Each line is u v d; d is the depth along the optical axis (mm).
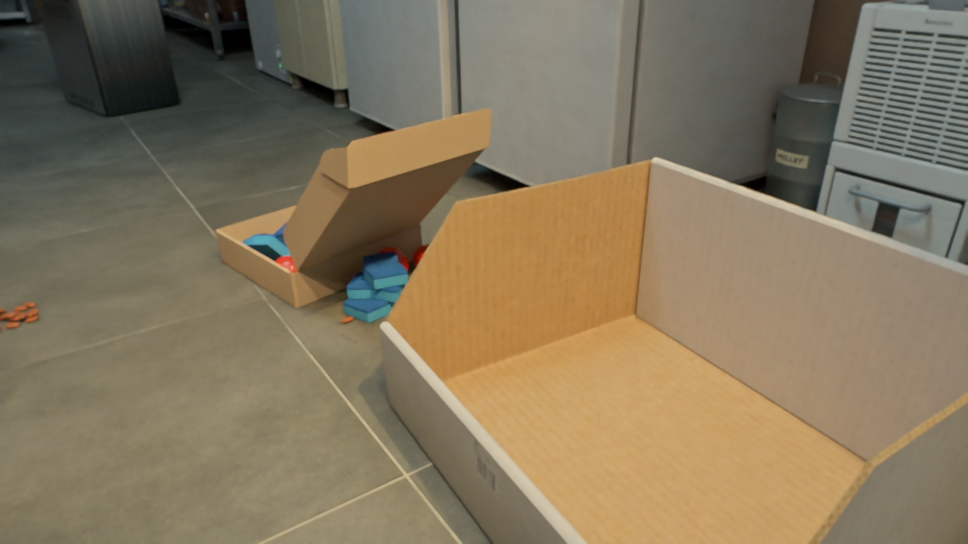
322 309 1272
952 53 1220
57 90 3229
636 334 1166
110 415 997
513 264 1032
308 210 1137
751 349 1002
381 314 1236
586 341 1149
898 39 1288
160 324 1232
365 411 995
